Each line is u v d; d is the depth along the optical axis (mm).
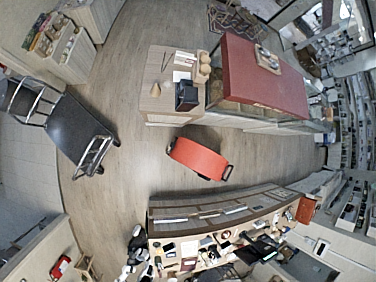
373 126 1651
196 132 1931
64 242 903
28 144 1045
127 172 1630
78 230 1278
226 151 2069
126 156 1635
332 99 3226
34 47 438
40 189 1092
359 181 1937
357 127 2348
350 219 906
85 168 1207
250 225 1115
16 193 813
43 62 652
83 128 1215
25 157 1003
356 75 2064
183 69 966
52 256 553
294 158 2692
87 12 749
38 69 651
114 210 1531
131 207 1614
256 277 2048
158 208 1401
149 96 888
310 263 1802
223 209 1361
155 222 1067
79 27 920
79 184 1384
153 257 817
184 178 1861
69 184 1323
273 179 2419
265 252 728
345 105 2833
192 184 1893
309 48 2710
